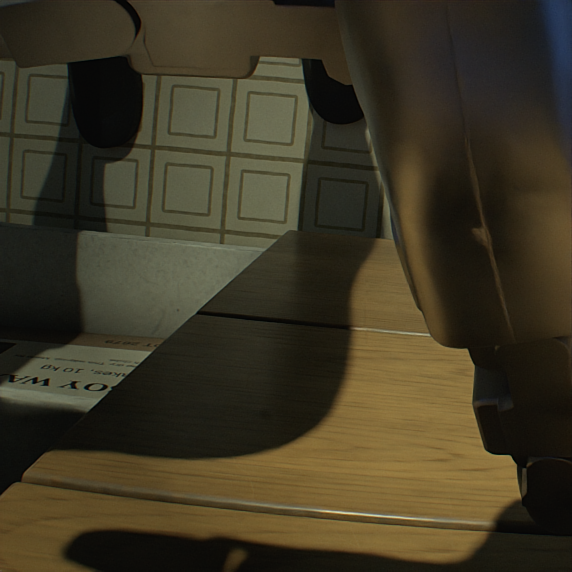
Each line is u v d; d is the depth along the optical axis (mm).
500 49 131
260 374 402
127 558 230
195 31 148
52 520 241
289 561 245
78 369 678
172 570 229
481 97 133
